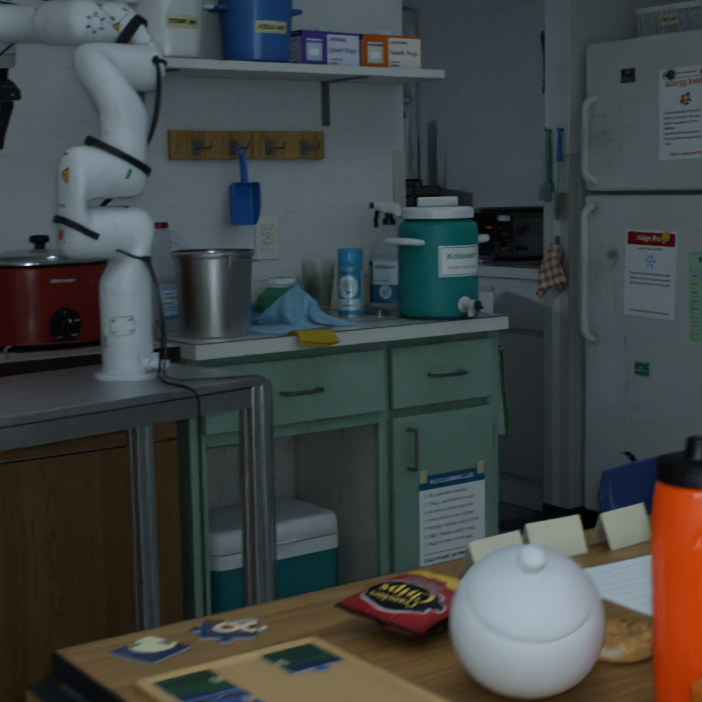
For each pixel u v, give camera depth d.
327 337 2.976
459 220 3.224
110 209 2.369
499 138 5.909
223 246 3.340
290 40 3.212
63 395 2.240
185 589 2.948
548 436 4.646
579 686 1.295
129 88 2.324
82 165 2.299
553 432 4.627
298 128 3.436
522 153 5.796
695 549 1.166
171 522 2.848
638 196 4.249
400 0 3.585
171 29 2.999
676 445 4.204
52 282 2.724
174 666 1.369
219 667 1.348
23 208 3.030
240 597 3.084
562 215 4.495
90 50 2.322
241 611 1.543
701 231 4.049
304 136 3.430
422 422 3.215
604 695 1.272
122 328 2.387
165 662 1.381
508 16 5.793
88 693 1.350
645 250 4.239
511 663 1.219
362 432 3.239
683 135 4.073
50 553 2.693
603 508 1.980
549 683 1.228
